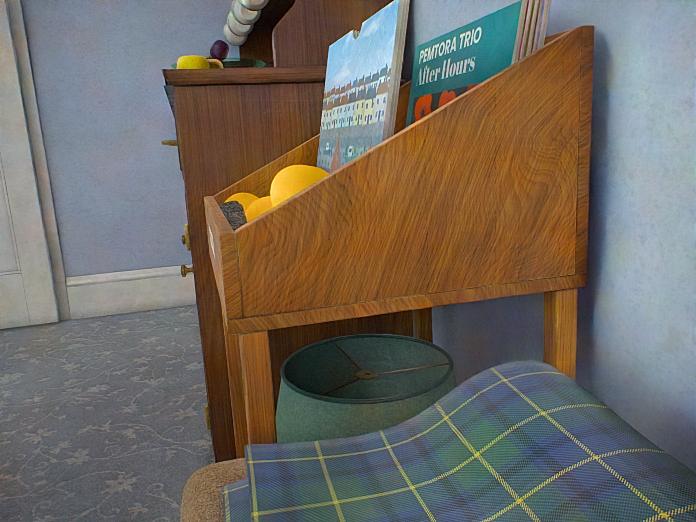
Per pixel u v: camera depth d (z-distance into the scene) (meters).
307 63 1.079
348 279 0.587
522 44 0.663
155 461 1.373
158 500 1.220
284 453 0.483
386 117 0.631
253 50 2.270
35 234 2.447
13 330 2.475
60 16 2.387
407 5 0.627
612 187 0.651
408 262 0.602
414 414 0.748
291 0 1.846
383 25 0.656
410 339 0.950
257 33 2.263
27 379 1.923
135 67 2.495
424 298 0.614
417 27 1.120
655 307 0.609
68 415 1.641
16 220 2.419
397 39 0.619
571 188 0.639
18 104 2.346
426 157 0.586
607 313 0.681
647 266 0.613
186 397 1.713
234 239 0.548
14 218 2.415
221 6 2.545
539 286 0.651
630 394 0.659
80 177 2.513
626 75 0.614
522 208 0.627
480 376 0.530
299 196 0.558
